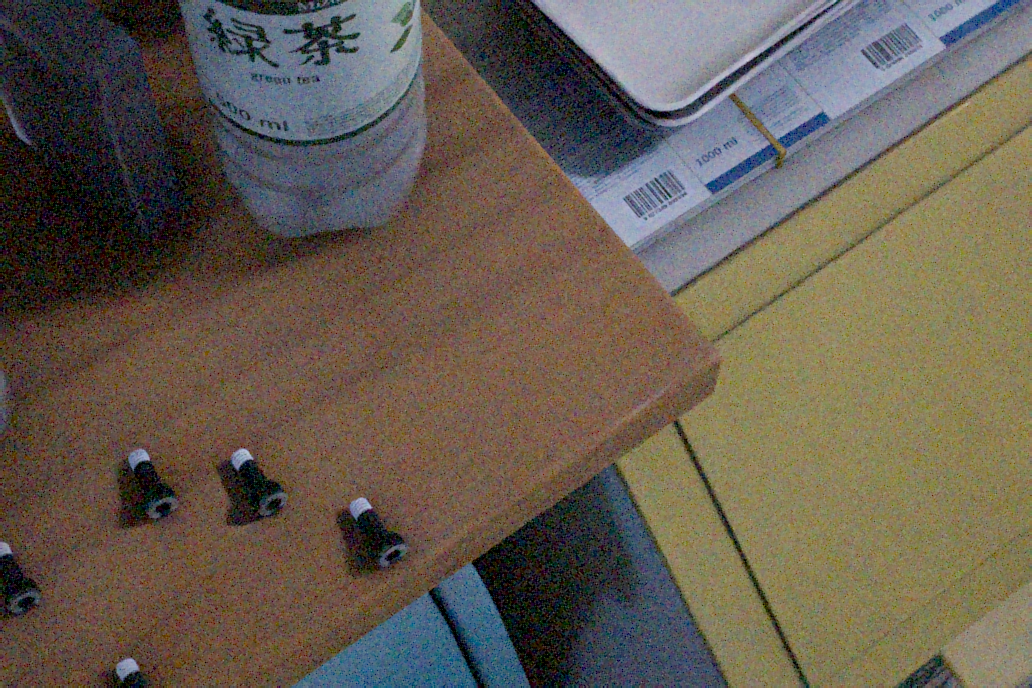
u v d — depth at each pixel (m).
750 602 0.966
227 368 0.624
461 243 0.643
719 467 0.942
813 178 0.954
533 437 0.614
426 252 0.642
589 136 0.949
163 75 0.670
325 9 0.527
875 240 0.954
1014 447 1.010
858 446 0.972
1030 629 1.026
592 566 1.062
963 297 0.981
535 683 1.372
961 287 0.979
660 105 0.901
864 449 0.973
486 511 0.604
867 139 0.963
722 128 0.951
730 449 0.942
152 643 0.586
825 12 0.934
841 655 0.990
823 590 0.978
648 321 0.631
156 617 0.589
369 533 0.594
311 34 0.535
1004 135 0.977
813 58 0.968
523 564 1.198
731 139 0.948
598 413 0.618
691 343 0.628
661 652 1.042
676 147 0.946
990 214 0.979
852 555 0.982
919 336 0.975
